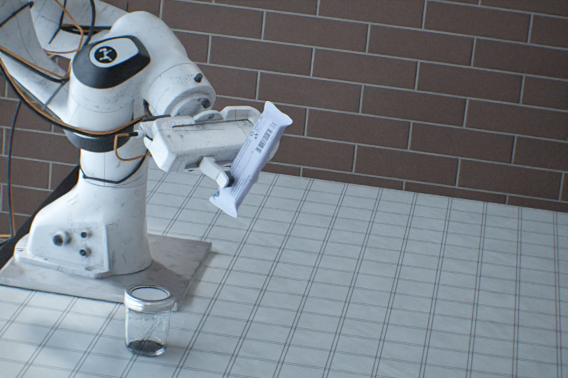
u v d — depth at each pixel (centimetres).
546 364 252.1
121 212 264.7
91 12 262.1
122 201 264.3
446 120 348.9
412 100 348.6
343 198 319.2
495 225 312.8
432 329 261.2
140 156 238.1
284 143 355.1
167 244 281.8
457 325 263.8
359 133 352.2
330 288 273.8
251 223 300.4
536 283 285.3
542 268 292.8
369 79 348.5
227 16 348.6
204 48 351.2
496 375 246.5
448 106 348.0
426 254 293.9
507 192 351.7
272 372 239.9
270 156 238.7
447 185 353.0
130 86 235.3
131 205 265.3
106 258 264.6
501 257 296.2
